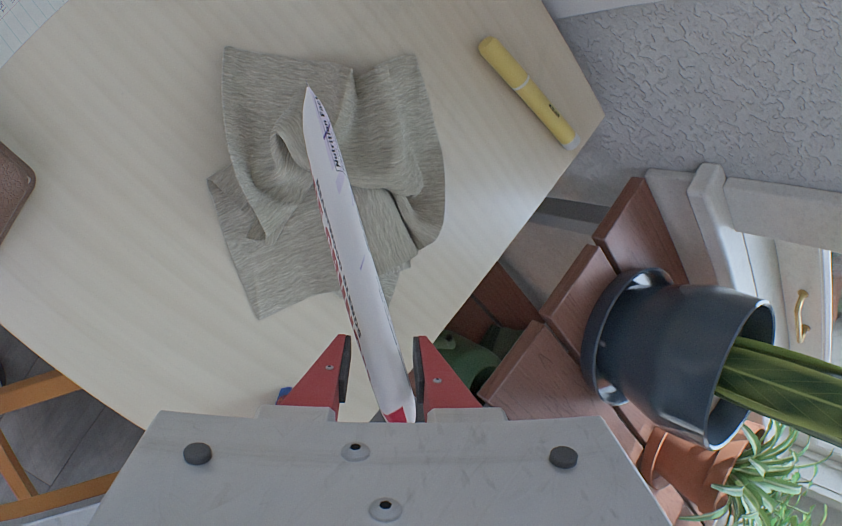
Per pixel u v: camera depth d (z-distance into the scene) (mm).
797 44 272
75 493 403
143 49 239
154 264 266
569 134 401
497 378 428
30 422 801
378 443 101
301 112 267
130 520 70
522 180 403
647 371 401
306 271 317
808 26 254
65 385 674
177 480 83
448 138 357
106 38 226
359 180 286
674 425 387
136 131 247
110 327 257
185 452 89
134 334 265
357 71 311
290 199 291
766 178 395
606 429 108
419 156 346
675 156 468
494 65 355
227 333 297
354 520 79
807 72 282
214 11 256
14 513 356
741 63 325
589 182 620
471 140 368
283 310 315
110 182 244
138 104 244
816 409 296
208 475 86
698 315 383
